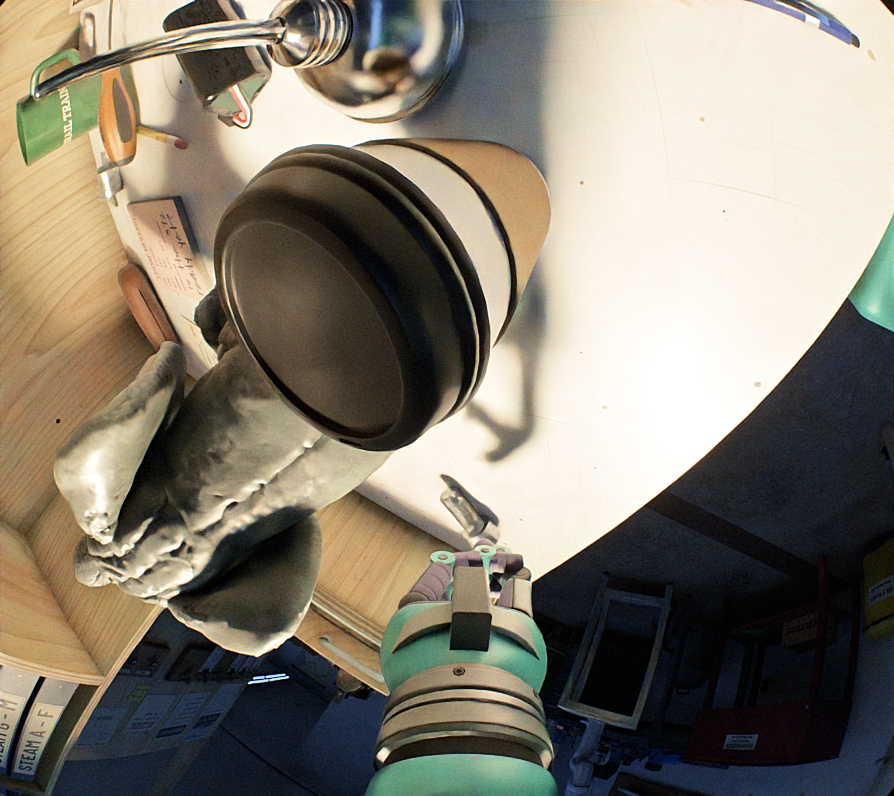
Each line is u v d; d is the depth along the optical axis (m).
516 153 0.094
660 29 0.058
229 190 0.190
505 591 0.178
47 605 0.228
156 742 0.664
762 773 0.643
